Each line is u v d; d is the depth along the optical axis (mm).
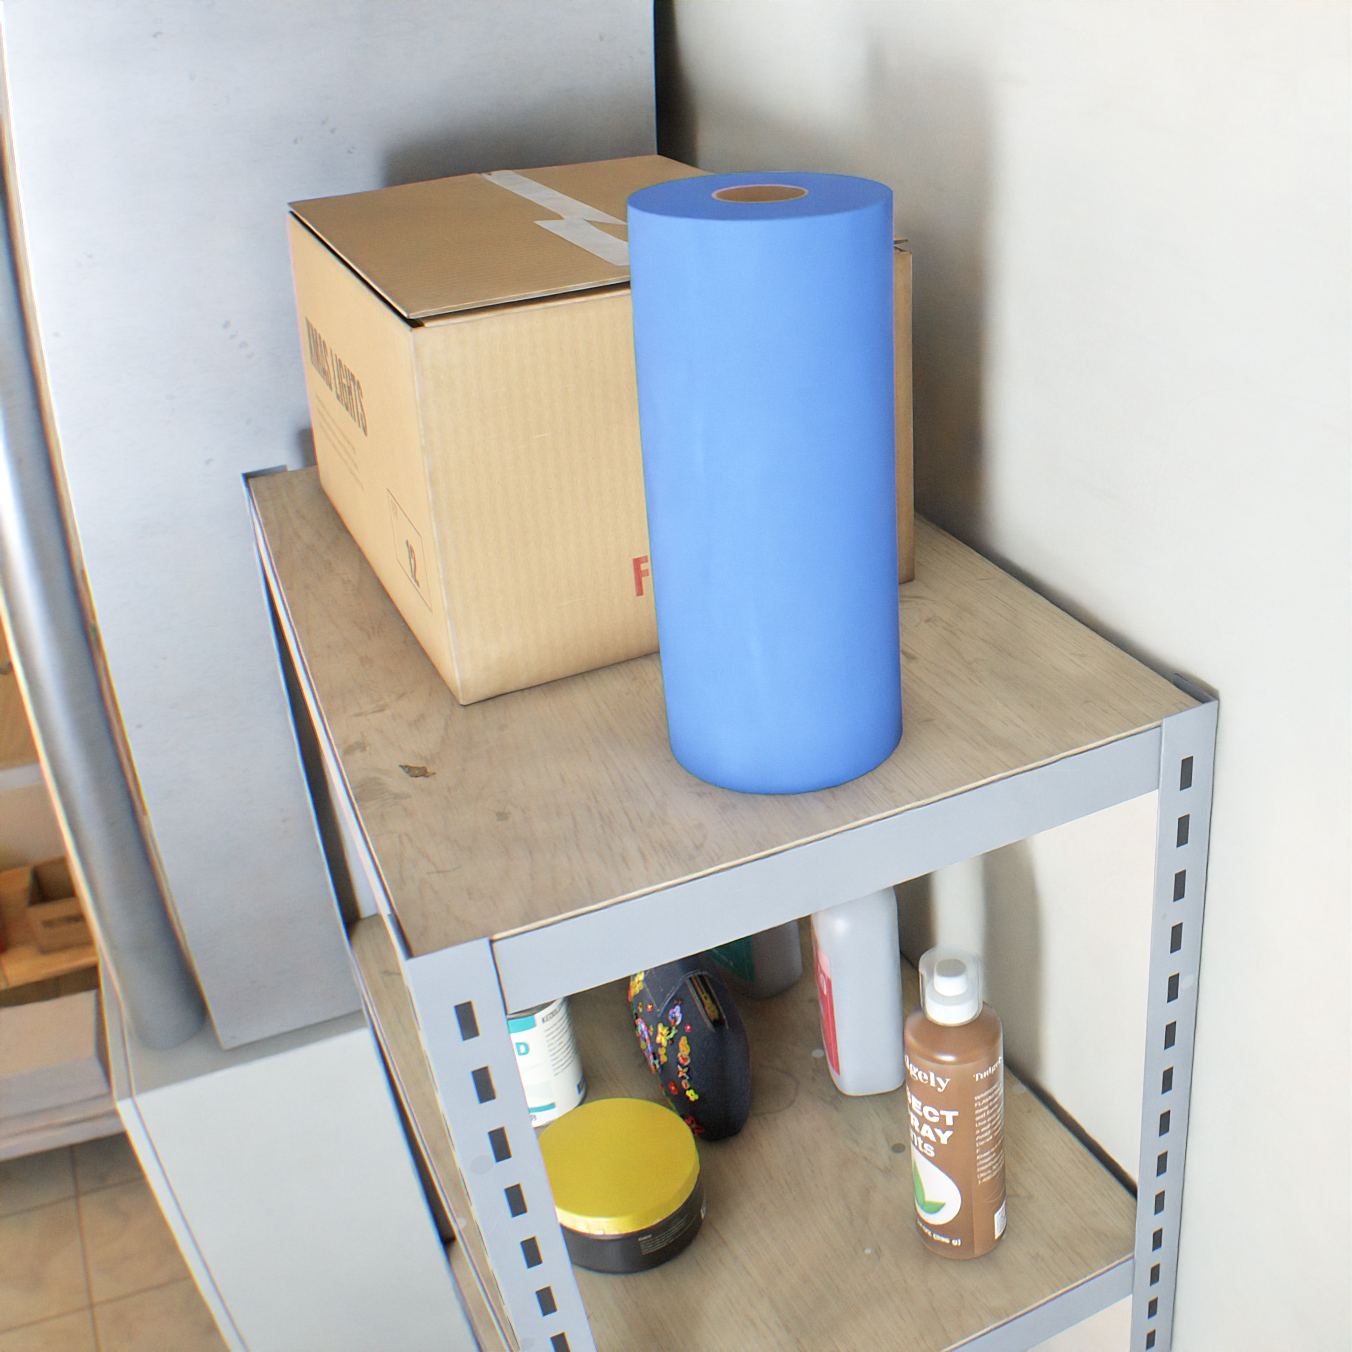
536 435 758
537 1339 670
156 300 1048
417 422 715
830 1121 1064
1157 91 780
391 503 820
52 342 1002
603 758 738
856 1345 875
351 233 866
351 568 923
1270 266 737
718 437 653
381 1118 1355
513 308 730
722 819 697
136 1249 2234
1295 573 766
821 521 680
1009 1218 989
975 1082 893
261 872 1239
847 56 1054
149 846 1217
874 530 708
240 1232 1281
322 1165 1324
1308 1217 867
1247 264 750
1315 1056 830
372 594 890
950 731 788
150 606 1112
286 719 1218
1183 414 816
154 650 1124
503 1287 648
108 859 1165
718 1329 874
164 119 1009
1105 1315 1125
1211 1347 998
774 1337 873
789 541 675
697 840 680
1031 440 946
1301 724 785
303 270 942
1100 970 1009
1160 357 823
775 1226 963
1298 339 731
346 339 846
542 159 1221
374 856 643
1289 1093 858
